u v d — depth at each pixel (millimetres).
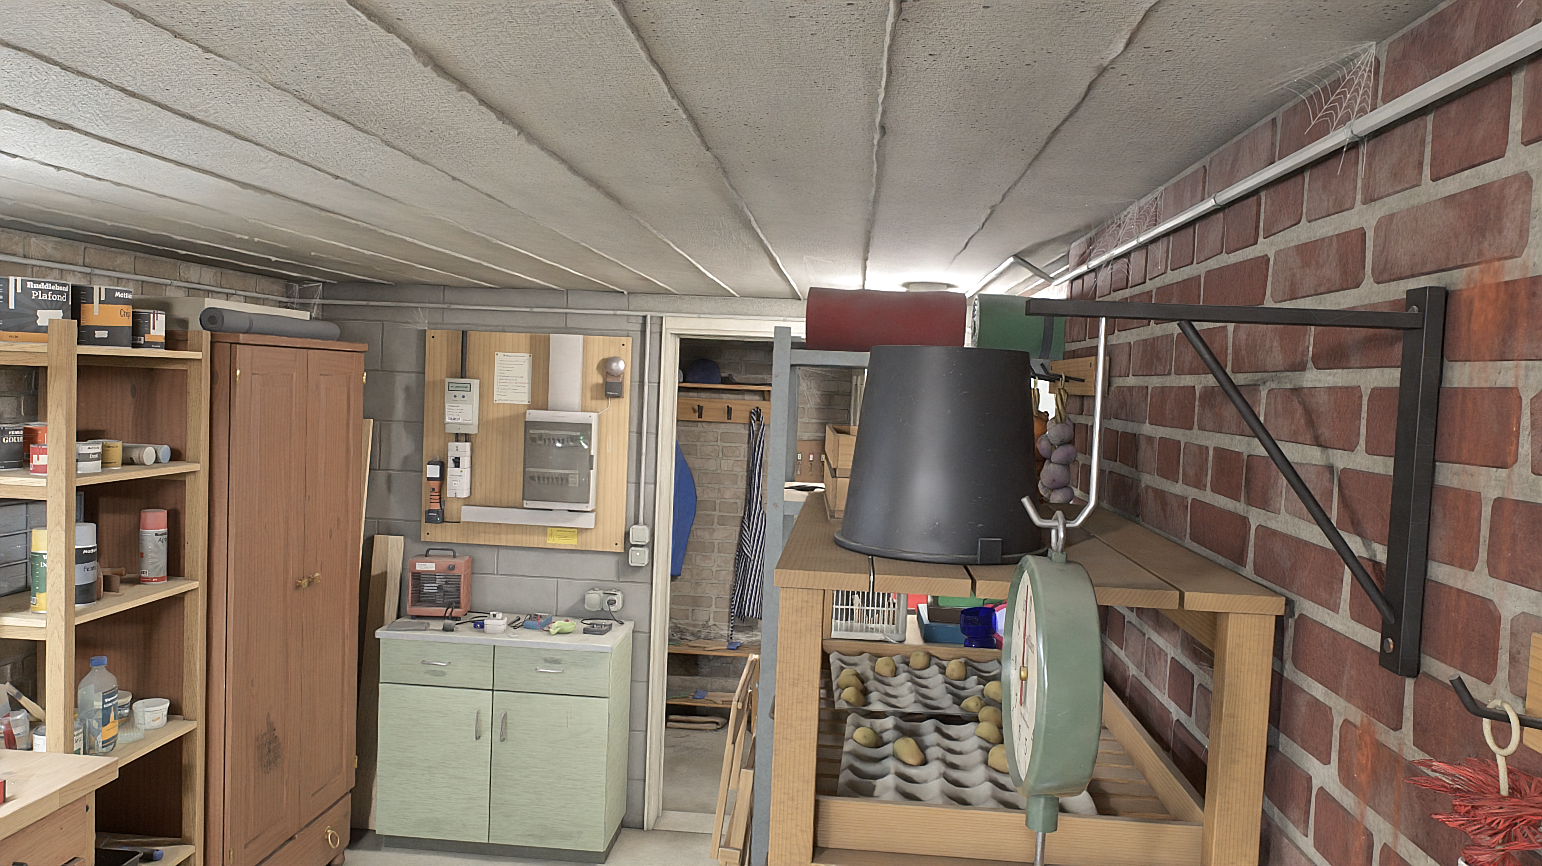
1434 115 839
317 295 4295
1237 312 821
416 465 4298
